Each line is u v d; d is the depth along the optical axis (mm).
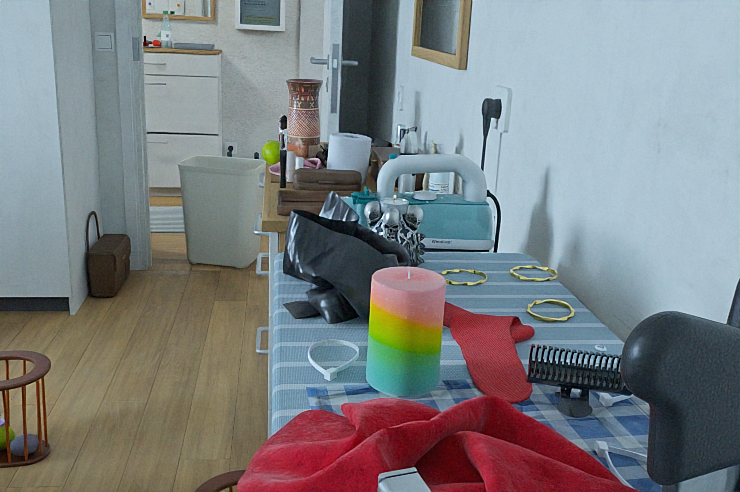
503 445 511
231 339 2812
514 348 745
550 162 1139
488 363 718
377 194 1119
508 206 1341
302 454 536
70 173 2877
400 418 569
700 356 267
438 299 636
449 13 1764
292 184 1809
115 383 2439
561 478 496
